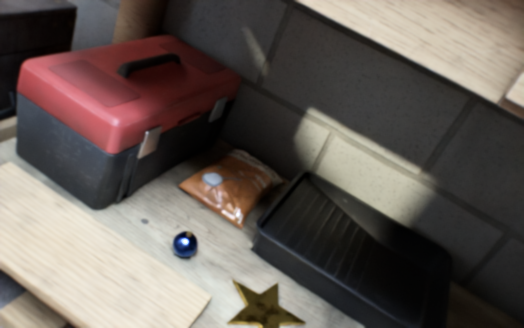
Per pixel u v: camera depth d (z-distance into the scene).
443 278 0.875
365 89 0.935
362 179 1.005
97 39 1.184
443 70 0.342
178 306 0.643
